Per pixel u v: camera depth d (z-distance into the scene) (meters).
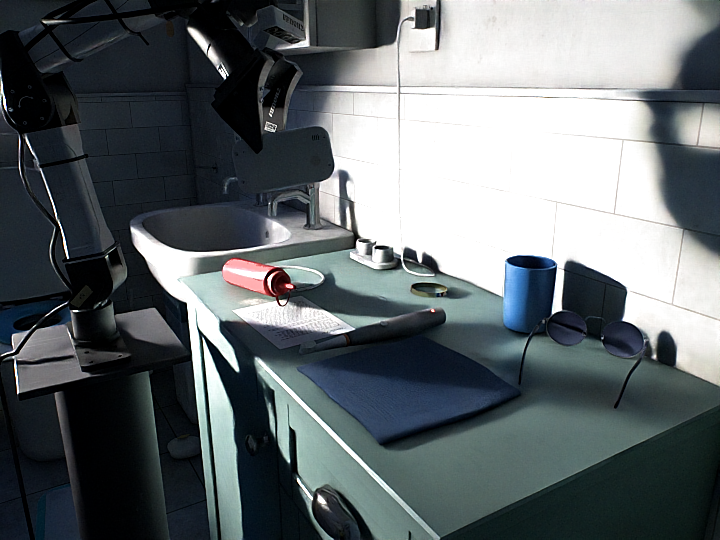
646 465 0.661
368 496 0.621
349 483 0.656
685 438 0.666
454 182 1.107
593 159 0.843
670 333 0.785
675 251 0.760
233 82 0.783
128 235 2.479
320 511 0.679
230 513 1.163
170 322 2.180
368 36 1.274
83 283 0.904
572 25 0.863
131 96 2.352
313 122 1.547
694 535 0.770
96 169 2.353
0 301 2.071
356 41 1.263
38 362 0.914
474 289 1.077
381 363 0.794
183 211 1.726
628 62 0.798
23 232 2.078
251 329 0.914
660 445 0.641
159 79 2.409
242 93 0.800
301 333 0.896
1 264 2.057
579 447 0.617
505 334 0.888
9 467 1.941
